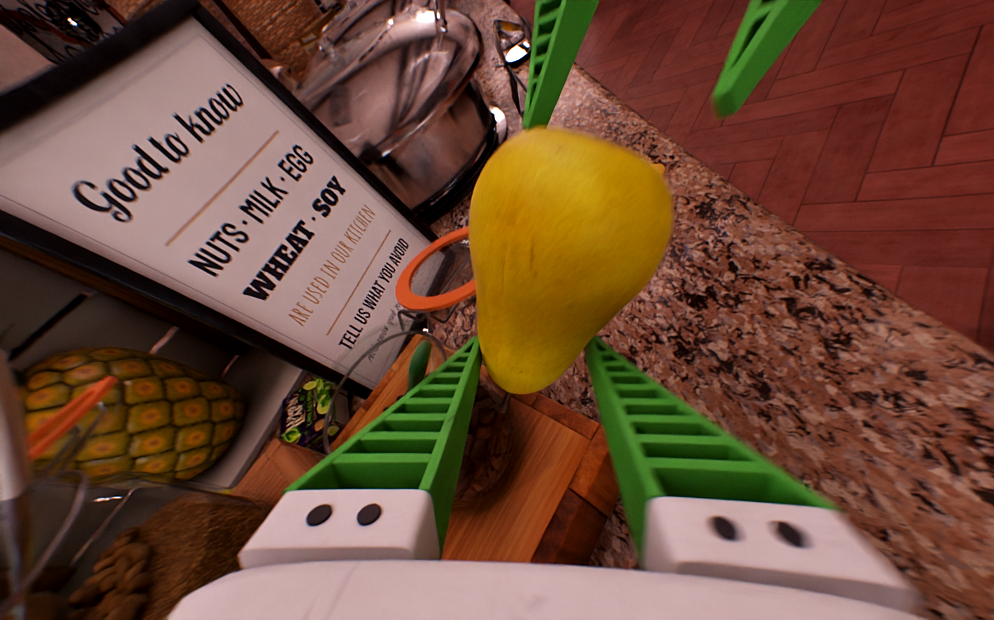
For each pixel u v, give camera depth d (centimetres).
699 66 208.1
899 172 126.7
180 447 42.4
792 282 28.4
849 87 154.3
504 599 5.1
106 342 50.6
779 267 29.5
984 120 125.1
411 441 9.4
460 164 58.2
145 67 30.6
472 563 5.7
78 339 48.8
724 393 26.2
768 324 27.4
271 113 36.3
